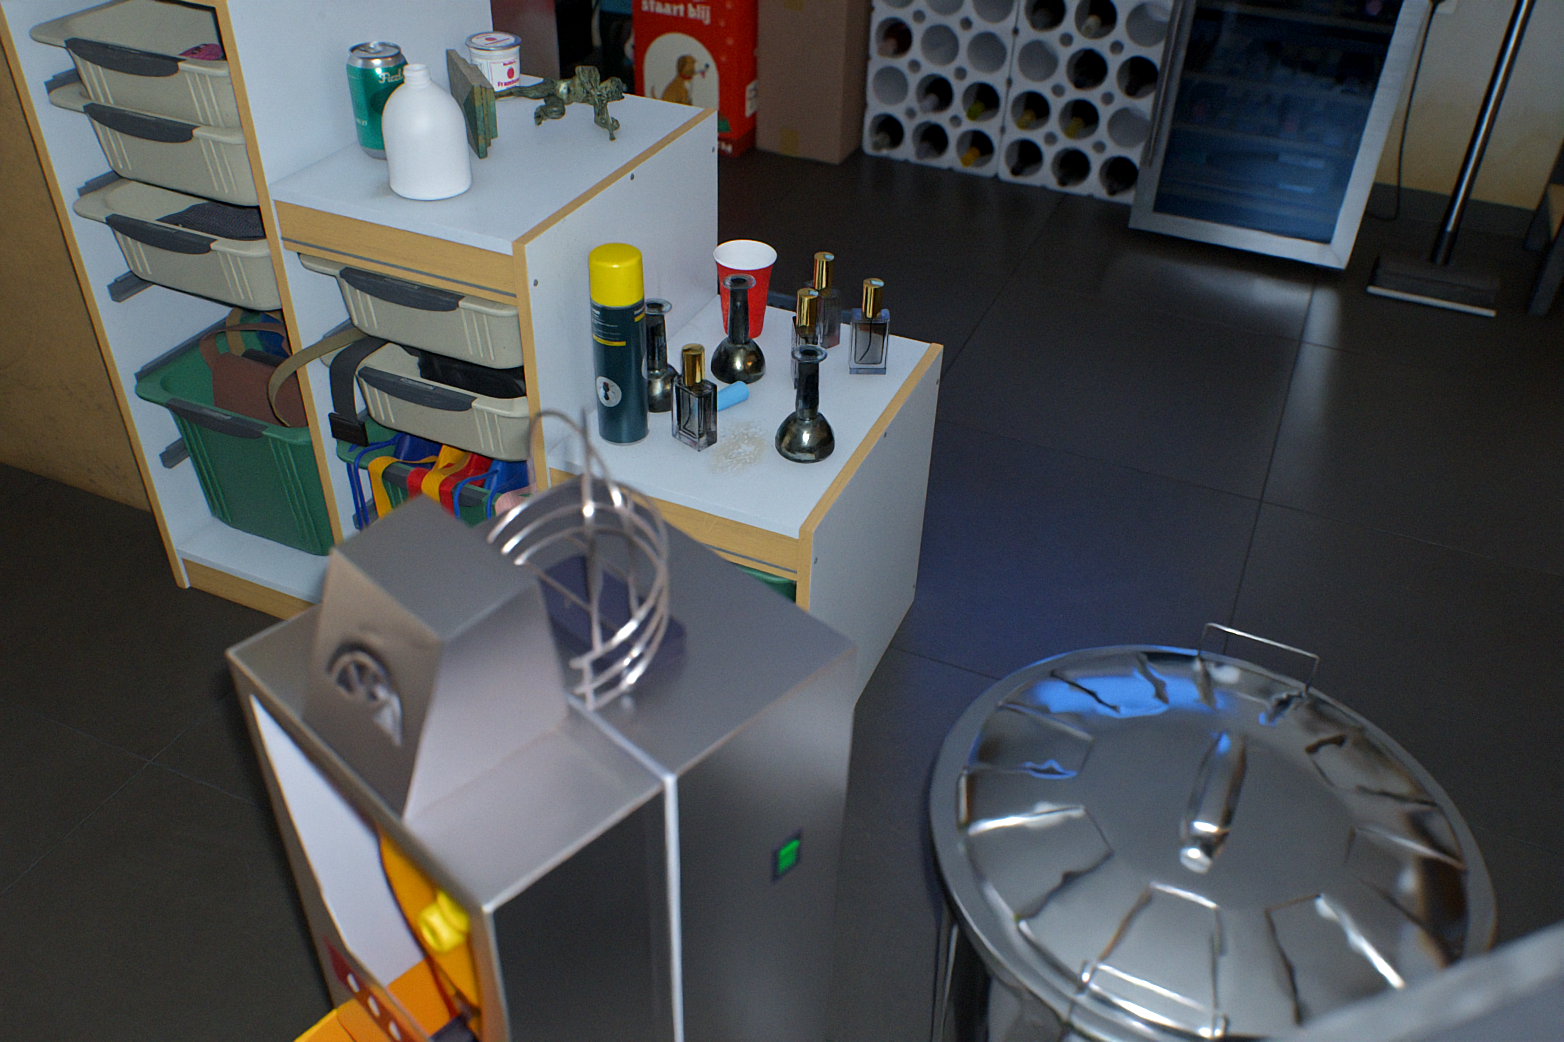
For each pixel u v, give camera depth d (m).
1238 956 0.890
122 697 1.737
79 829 1.561
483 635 0.709
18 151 1.720
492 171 1.461
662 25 3.188
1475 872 0.991
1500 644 1.911
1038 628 1.907
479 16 1.673
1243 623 1.930
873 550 1.633
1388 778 1.035
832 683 0.855
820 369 1.636
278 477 1.719
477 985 0.867
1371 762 1.047
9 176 1.754
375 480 1.593
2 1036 1.347
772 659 0.845
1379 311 2.749
